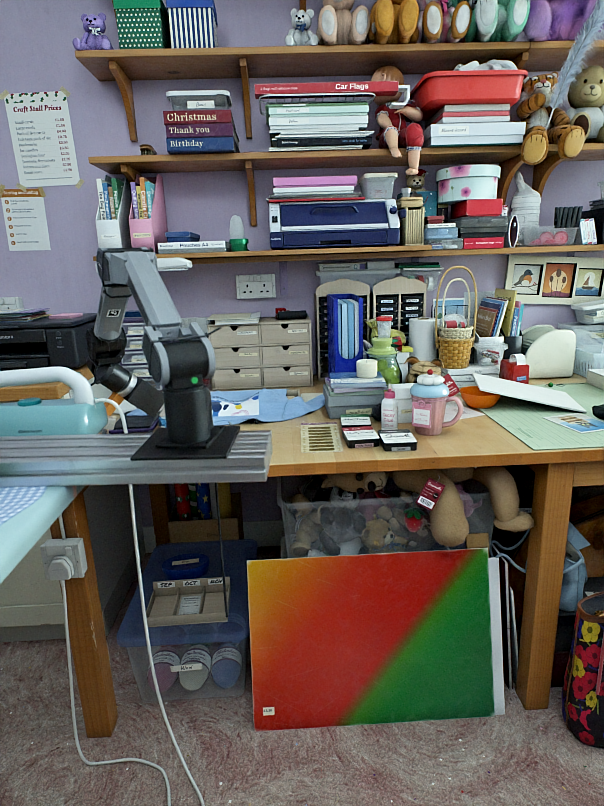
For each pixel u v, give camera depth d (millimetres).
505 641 1453
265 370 1866
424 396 1288
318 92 1605
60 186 1871
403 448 1226
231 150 1635
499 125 1645
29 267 1937
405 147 1706
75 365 1638
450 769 1258
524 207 1843
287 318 1871
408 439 1242
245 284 1953
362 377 1516
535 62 1749
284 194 1695
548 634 1350
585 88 1680
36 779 1269
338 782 1236
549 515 1260
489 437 1300
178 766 1289
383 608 1387
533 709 1412
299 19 1598
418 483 1329
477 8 1538
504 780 1228
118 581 1886
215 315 1936
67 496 773
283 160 1718
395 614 1388
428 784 1224
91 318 1771
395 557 1388
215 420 1503
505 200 1912
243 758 1304
